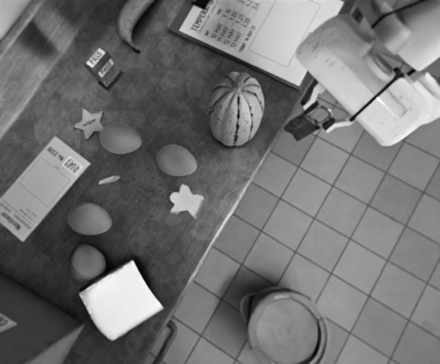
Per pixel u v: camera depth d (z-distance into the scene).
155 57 0.594
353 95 0.394
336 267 1.376
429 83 0.355
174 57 0.592
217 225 0.533
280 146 1.484
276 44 0.580
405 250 1.374
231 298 1.376
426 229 1.385
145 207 0.545
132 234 0.538
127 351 0.506
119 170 0.559
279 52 0.577
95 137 0.573
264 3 0.596
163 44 0.598
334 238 1.398
